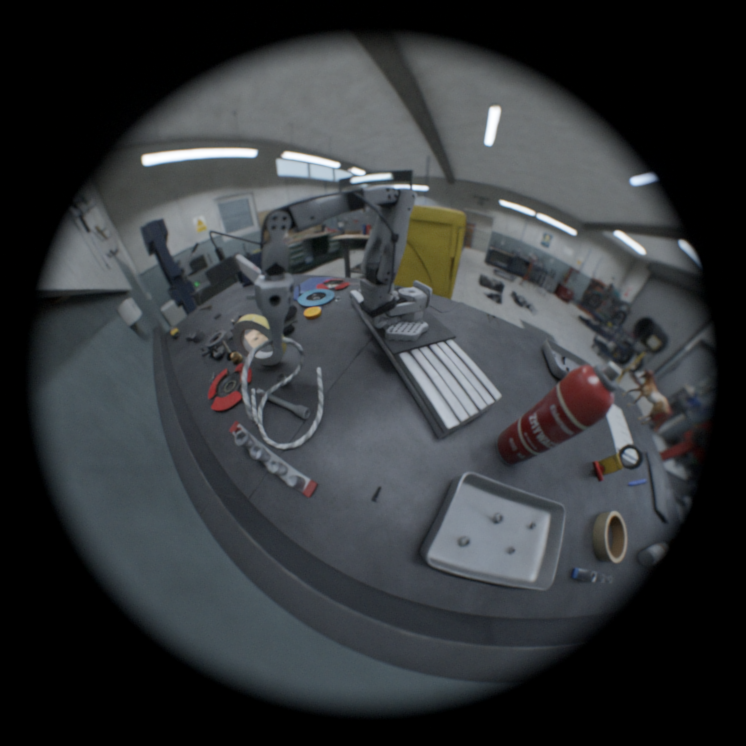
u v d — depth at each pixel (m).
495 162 1.563
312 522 0.159
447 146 1.546
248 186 1.573
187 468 0.124
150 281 1.058
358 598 0.076
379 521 0.164
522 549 0.099
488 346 0.372
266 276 0.158
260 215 2.179
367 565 0.124
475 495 0.166
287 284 0.156
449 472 0.201
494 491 0.163
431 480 0.196
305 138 1.317
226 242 1.952
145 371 0.196
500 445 0.205
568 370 0.293
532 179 1.517
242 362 0.346
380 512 0.172
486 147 1.163
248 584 0.057
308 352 0.359
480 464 0.202
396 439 0.238
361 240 2.566
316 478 0.200
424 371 0.273
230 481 0.171
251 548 0.086
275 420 0.255
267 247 0.127
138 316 0.218
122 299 0.197
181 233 1.146
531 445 0.147
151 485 0.063
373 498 0.178
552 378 0.300
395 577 0.112
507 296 2.969
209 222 1.450
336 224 4.176
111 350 0.093
